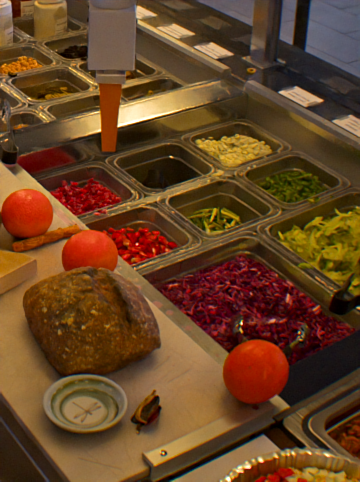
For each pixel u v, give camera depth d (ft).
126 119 5.558
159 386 3.272
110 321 3.314
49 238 4.217
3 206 4.222
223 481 2.669
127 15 3.229
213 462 2.923
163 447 2.945
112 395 3.180
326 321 3.983
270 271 4.445
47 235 4.222
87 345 3.270
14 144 5.115
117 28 3.254
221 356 3.480
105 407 3.141
